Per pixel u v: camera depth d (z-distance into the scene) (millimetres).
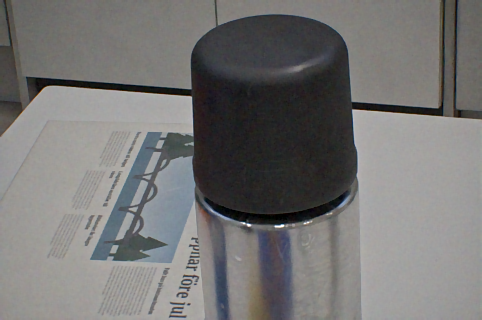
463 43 2371
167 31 2527
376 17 2398
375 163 1042
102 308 888
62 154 1068
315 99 591
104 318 879
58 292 907
